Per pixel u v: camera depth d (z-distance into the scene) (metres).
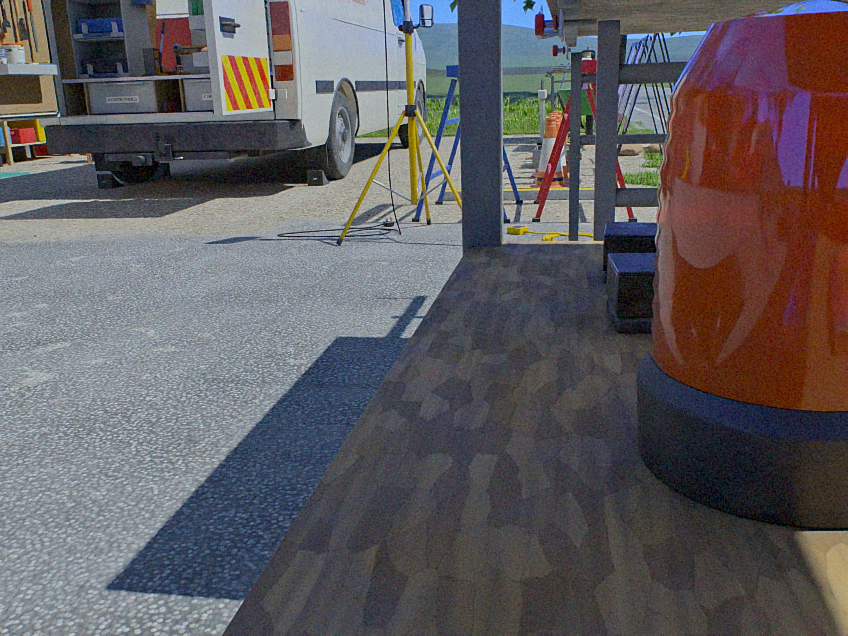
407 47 3.468
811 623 0.195
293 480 1.442
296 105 5.174
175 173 7.163
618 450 0.289
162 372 2.028
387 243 3.611
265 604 0.209
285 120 5.205
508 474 0.274
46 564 1.208
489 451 0.292
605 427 0.309
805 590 0.207
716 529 0.237
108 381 1.977
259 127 5.199
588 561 0.223
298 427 1.669
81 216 4.750
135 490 1.425
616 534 0.236
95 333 2.383
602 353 0.393
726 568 0.218
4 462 1.553
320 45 5.477
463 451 0.293
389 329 2.325
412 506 0.255
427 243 3.580
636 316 0.418
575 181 1.988
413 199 3.646
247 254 3.471
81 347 2.254
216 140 5.273
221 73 4.362
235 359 2.108
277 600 0.210
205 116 5.298
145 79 5.382
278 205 4.932
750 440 0.232
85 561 1.212
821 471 0.228
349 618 0.202
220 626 1.054
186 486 1.434
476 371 0.374
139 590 1.137
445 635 0.195
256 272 3.118
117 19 5.504
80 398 1.871
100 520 1.328
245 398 1.837
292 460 1.521
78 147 5.454
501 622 0.199
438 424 0.317
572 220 2.022
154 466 1.515
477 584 0.214
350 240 3.712
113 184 6.149
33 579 1.171
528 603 0.206
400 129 9.006
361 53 6.536
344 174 6.230
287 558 0.229
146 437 1.645
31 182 6.803
